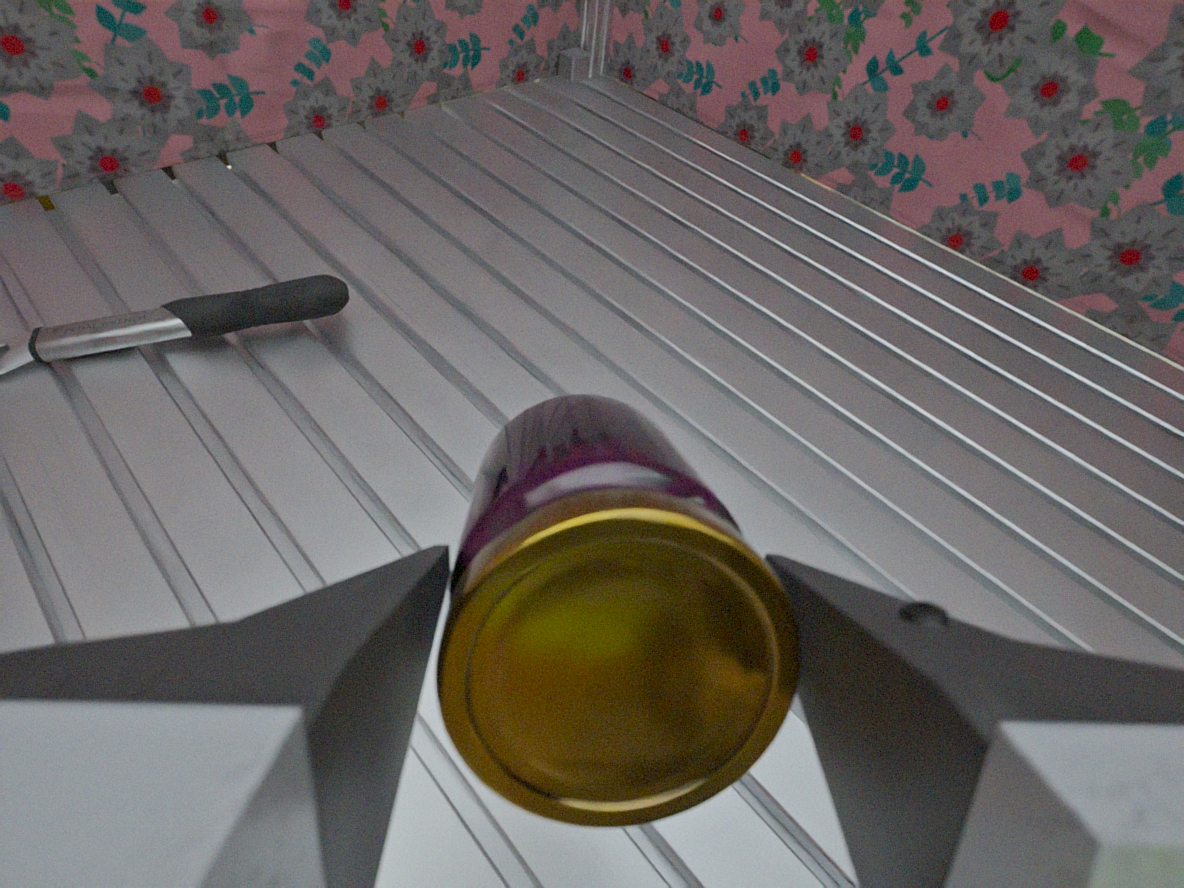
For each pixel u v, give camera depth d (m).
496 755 0.095
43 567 0.314
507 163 0.611
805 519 0.373
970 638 0.073
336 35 0.574
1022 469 0.409
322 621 0.072
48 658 0.059
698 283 0.510
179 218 0.498
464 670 0.089
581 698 0.093
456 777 0.271
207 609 0.308
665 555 0.088
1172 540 0.383
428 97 0.674
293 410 0.396
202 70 0.521
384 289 0.465
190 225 0.493
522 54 0.721
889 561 0.352
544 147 0.641
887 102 0.568
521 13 0.688
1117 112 0.459
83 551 0.309
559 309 0.470
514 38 0.701
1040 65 0.478
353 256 0.488
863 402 0.436
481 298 0.470
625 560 0.088
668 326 0.470
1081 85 0.466
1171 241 0.471
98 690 0.055
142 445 0.353
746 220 0.585
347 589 0.084
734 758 0.098
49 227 0.474
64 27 0.449
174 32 0.493
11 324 0.404
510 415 0.396
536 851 0.246
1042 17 0.464
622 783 0.098
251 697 0.055
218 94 0.539
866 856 0.074
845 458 0.400
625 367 0.436
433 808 0.252
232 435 0.364
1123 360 0.499
